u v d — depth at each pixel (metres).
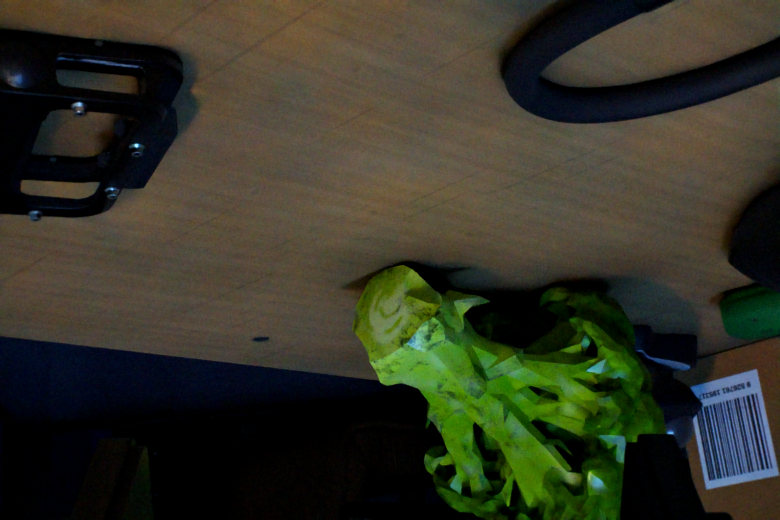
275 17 0.387
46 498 1.685
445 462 0.678
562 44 0.391
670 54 0.440
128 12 0.376
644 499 0.187
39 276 0.594
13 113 0.383
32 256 0.567
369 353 0.609
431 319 0.594
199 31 0.391
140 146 0.412
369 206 0.550
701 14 0.415
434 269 0.646
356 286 0.660
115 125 0.418
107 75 0.412
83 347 1.349
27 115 0.385
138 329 0.694
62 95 0.376
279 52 0.409
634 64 0.444
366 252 0.609
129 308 0.656
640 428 0.633
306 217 0.555
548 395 0.649
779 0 0.412
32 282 0.601
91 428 1.708
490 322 0.719
